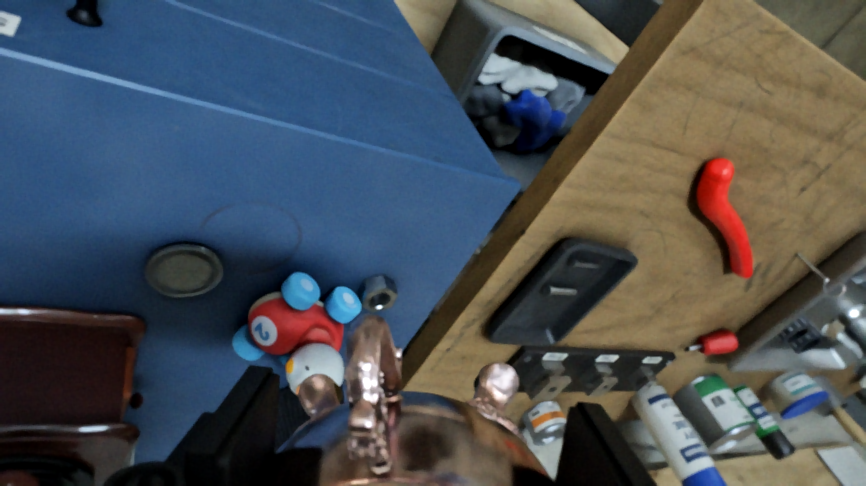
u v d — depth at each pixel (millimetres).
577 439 126
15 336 377
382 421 100
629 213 583
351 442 94
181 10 398
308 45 462
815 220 725
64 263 370
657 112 487
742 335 913
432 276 506
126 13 357
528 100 1088
